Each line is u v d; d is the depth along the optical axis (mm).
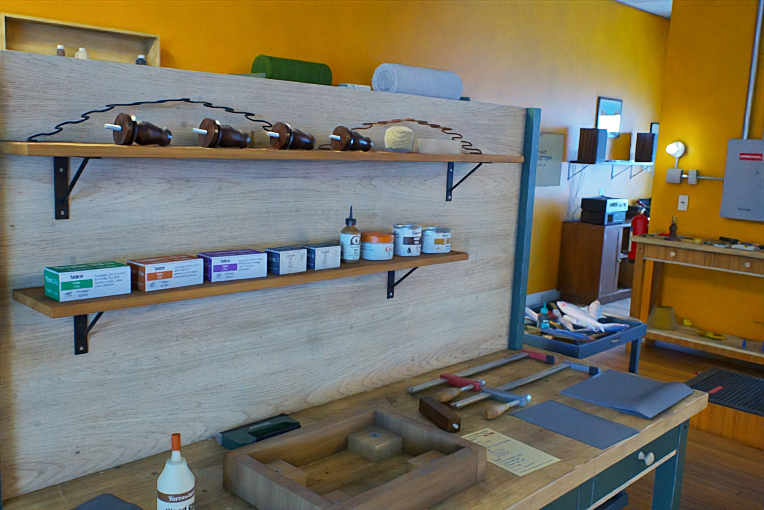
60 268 1251
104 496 1358
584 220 7149
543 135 6757
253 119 1608
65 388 1390
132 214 1436
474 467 1471
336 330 1885
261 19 4410
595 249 7061
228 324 1639
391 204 1965
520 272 2422
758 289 5283
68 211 1342
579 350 2509
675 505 2137
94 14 3694
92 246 1388
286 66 4282
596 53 7288
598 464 1652
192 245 1544
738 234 5346
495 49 6102
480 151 2099
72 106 1323
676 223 5278
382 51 5172
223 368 1647
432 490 1379
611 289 7263
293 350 1789
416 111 1983
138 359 1492
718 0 5306
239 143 1417
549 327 2869
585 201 7129
